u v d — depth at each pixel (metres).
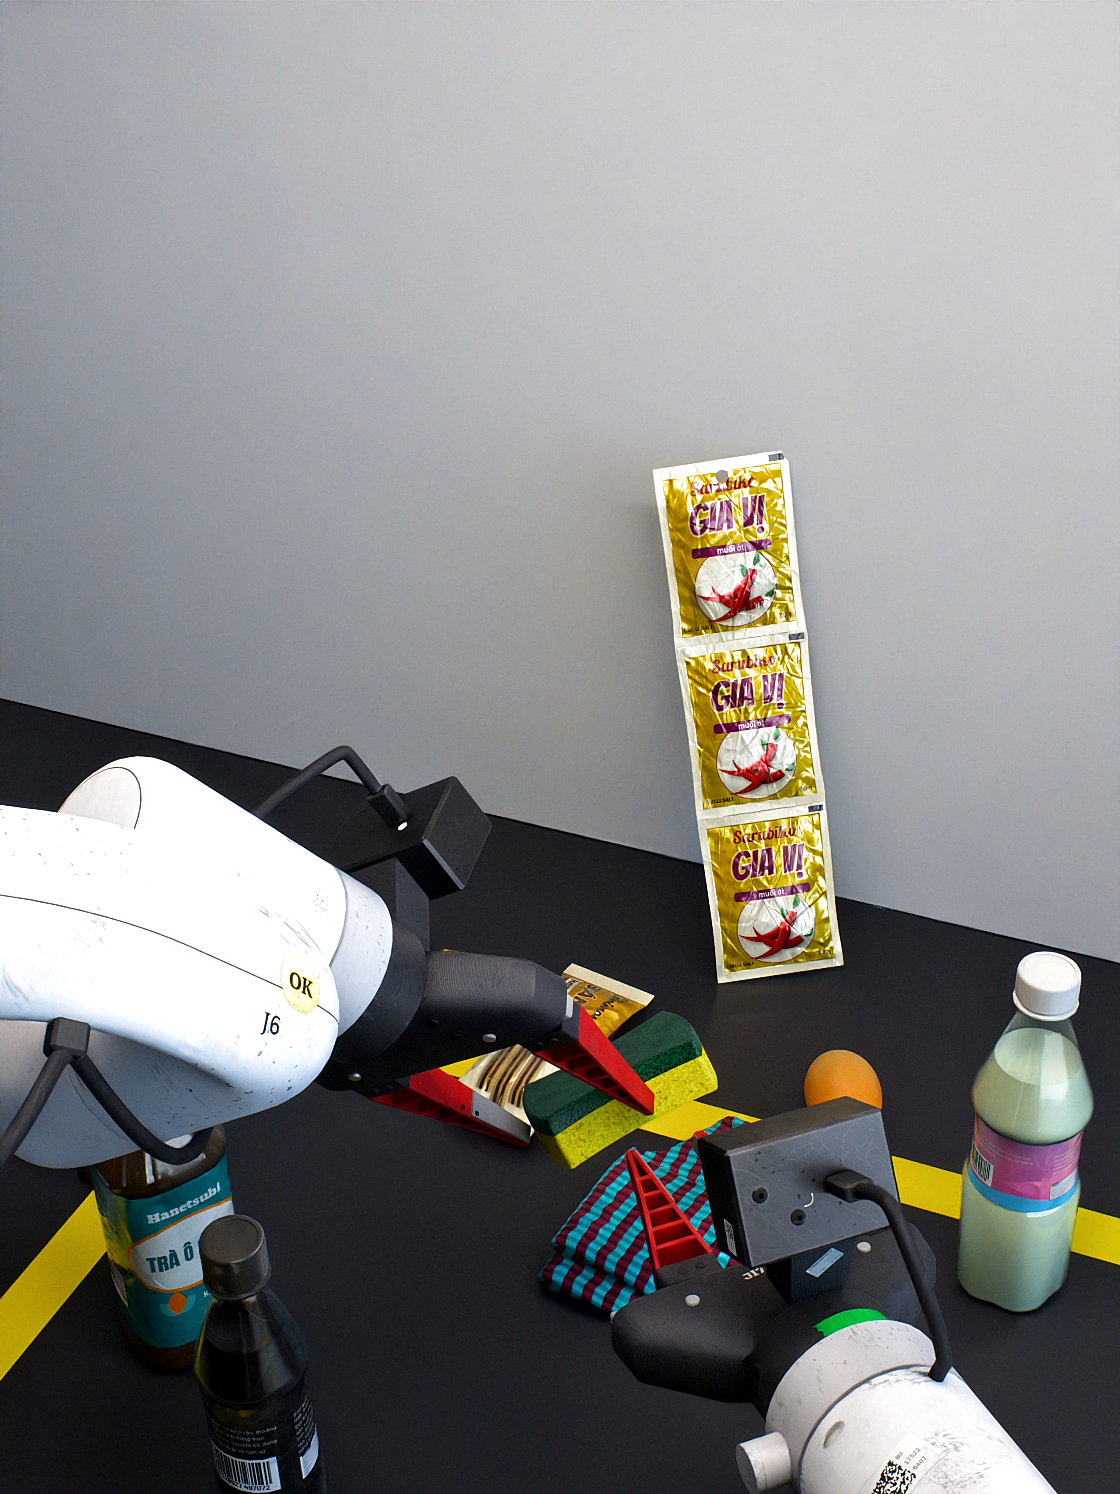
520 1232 1.175
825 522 1.269
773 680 1.292
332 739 1.535
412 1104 0.976
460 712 1.470
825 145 1.144
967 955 1.364
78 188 1.365
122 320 1.408
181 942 0.683
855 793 1.367
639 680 1.390
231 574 1.489
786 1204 0.782
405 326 1.318
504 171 1.232
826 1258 0.796
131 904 0.674
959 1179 1.199
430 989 0.872
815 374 1.219
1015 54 1.077
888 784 1.352
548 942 1.387
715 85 1.152
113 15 1.285
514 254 1.259
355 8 1.216
